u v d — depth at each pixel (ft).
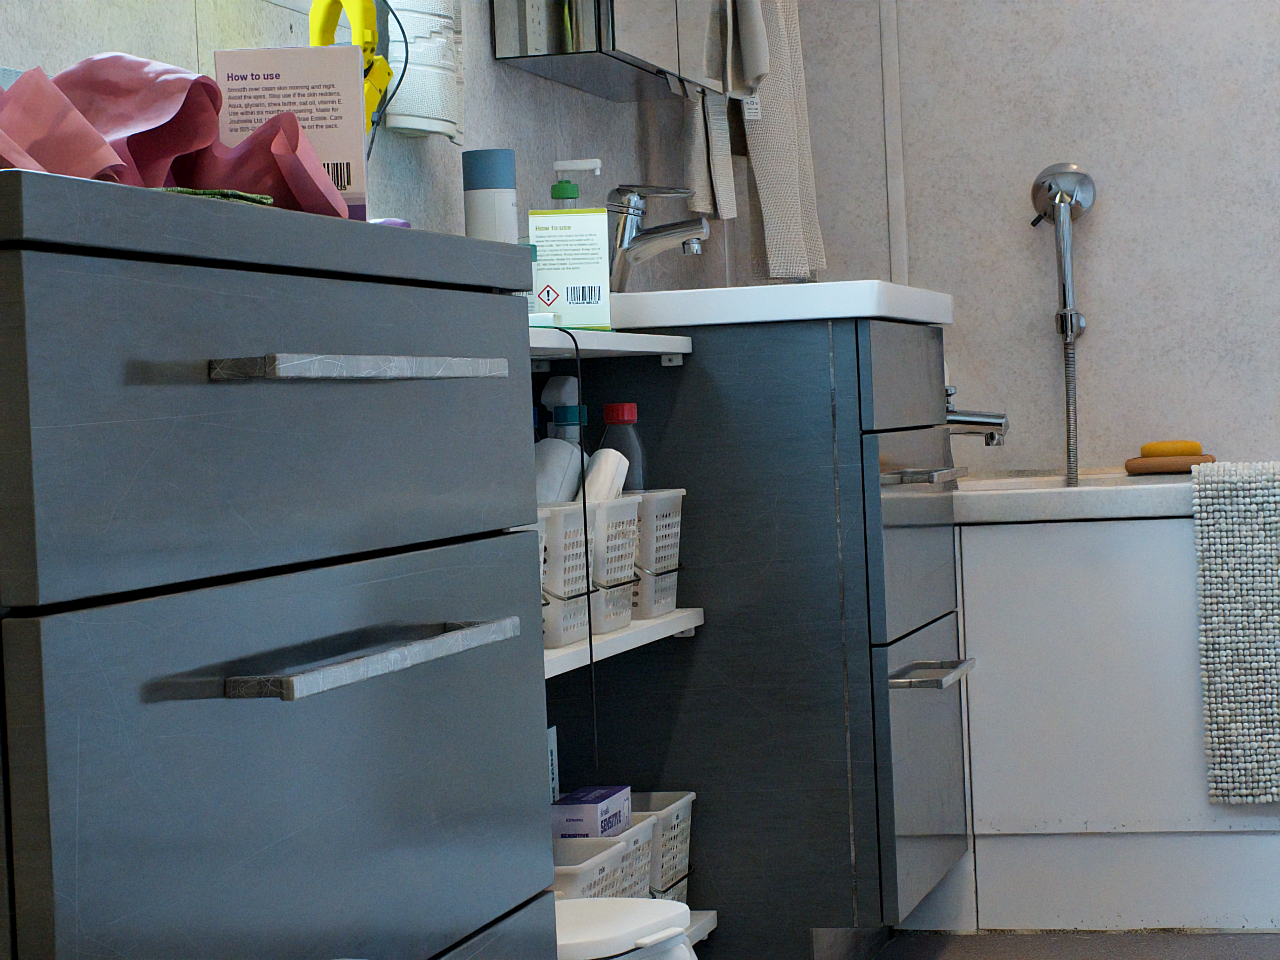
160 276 4.839
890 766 11.544
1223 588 13.073
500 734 6.541
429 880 6.035
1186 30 15.356
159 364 4.822
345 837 5.573
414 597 6.011
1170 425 15.434
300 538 5.406
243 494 5.149
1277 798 13.057
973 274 15.634
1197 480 13.096
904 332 12.310
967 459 15.670
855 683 11.560
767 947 11.668
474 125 11.639
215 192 5.284
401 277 5.985
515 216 11.155
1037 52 15.527
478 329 6.497
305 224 5.462
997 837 13.455
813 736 11.603
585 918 8.329
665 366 11.688
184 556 4.891
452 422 6.295
